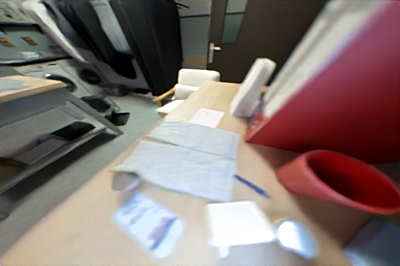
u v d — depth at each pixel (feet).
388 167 0.715
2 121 2.163
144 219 0.577
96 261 0.473
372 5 0.270
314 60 0.416
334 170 0.605
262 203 0.625
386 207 0.393
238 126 1.153
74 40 4.842
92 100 5.514
